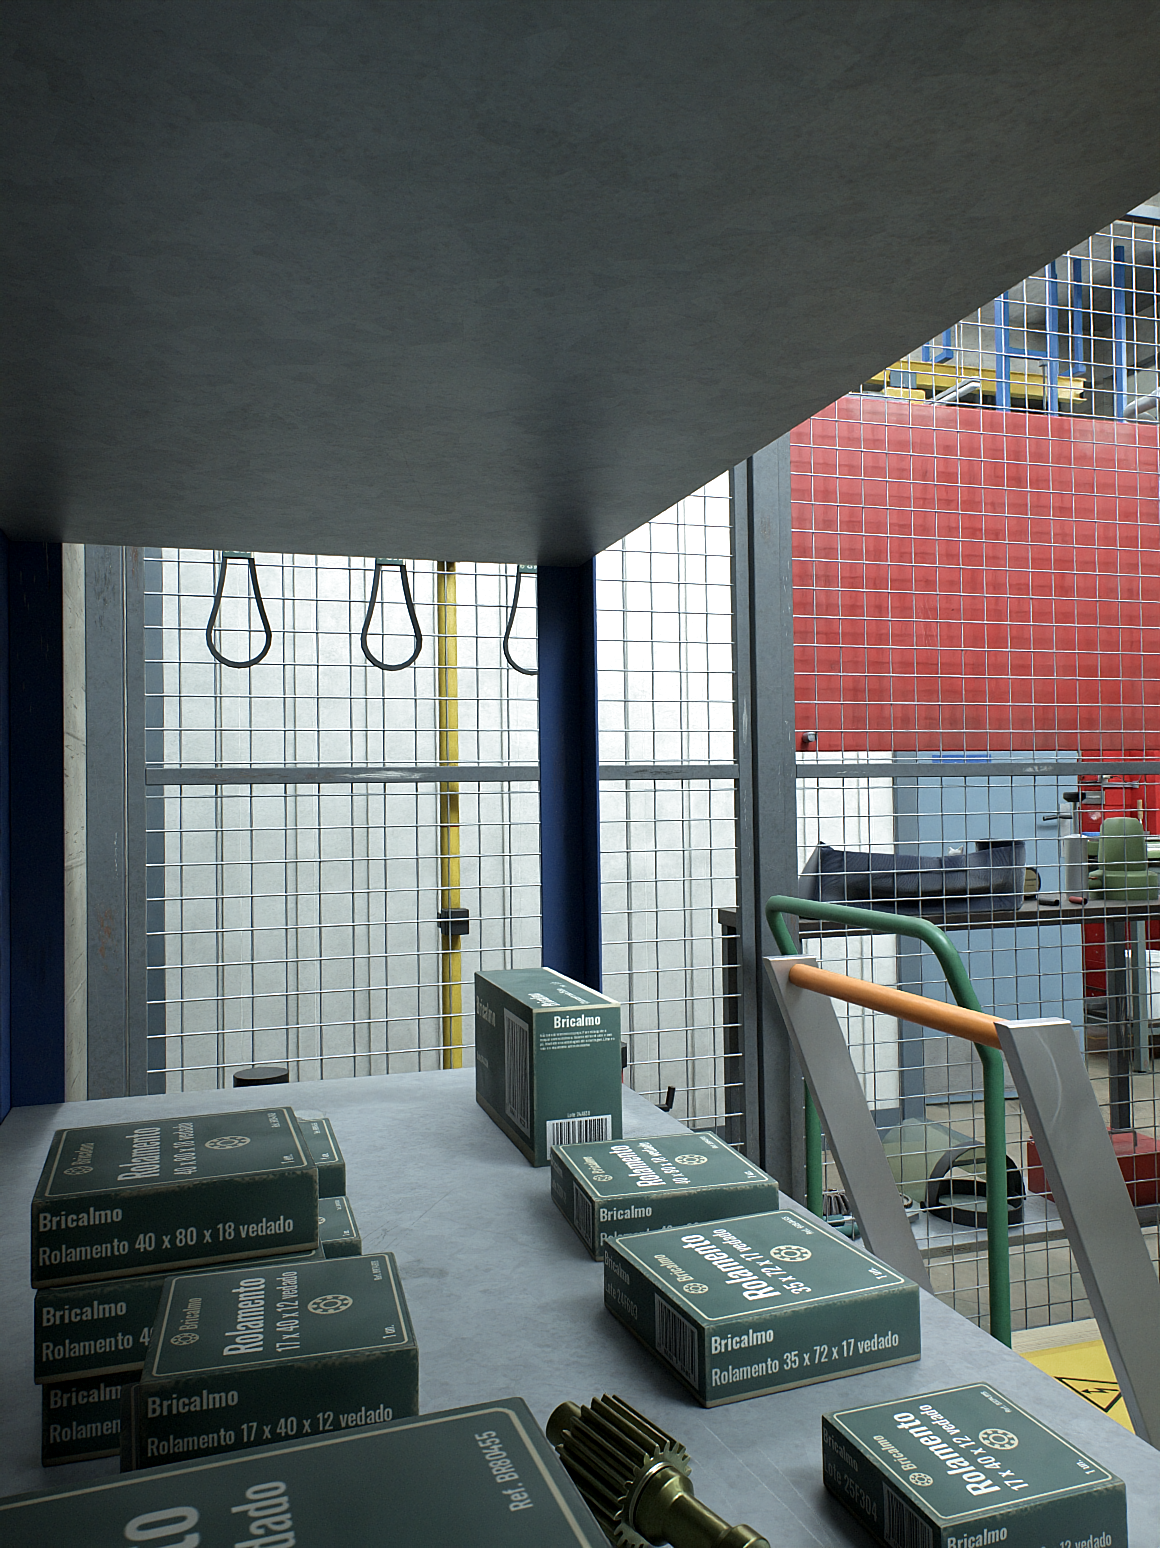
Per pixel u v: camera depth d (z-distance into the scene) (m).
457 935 1.919
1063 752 4.483
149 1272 0.365
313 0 0.260
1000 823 4.419
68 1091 1.821
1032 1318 2.591
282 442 0.577
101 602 1.709
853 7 0.265
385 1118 0.731
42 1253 0.355
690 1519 0.294
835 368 0.488
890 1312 0.407
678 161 0.327
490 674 3.542
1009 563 2.236
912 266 0.395
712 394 0.517
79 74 0.286
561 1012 0.634
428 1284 0.481
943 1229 2.247
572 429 0.563
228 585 3.312
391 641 3.456
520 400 0.521
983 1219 2.251
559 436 0.573
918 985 3.920
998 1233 1.495
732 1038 2.328
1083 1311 2.623
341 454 0.598
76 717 1.963
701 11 0.266
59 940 0.788
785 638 2.048
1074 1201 0.953
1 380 0.489
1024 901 2.418
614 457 0.610
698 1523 0.292
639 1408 0.381
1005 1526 0.292
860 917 1.648
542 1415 0.378
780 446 2.055
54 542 0.790
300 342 0.452
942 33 0.275
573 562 0.881
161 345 0.453
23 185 0.336
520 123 0.308
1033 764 2.194
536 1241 0.525
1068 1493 0.299
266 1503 0.157
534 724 3.578
